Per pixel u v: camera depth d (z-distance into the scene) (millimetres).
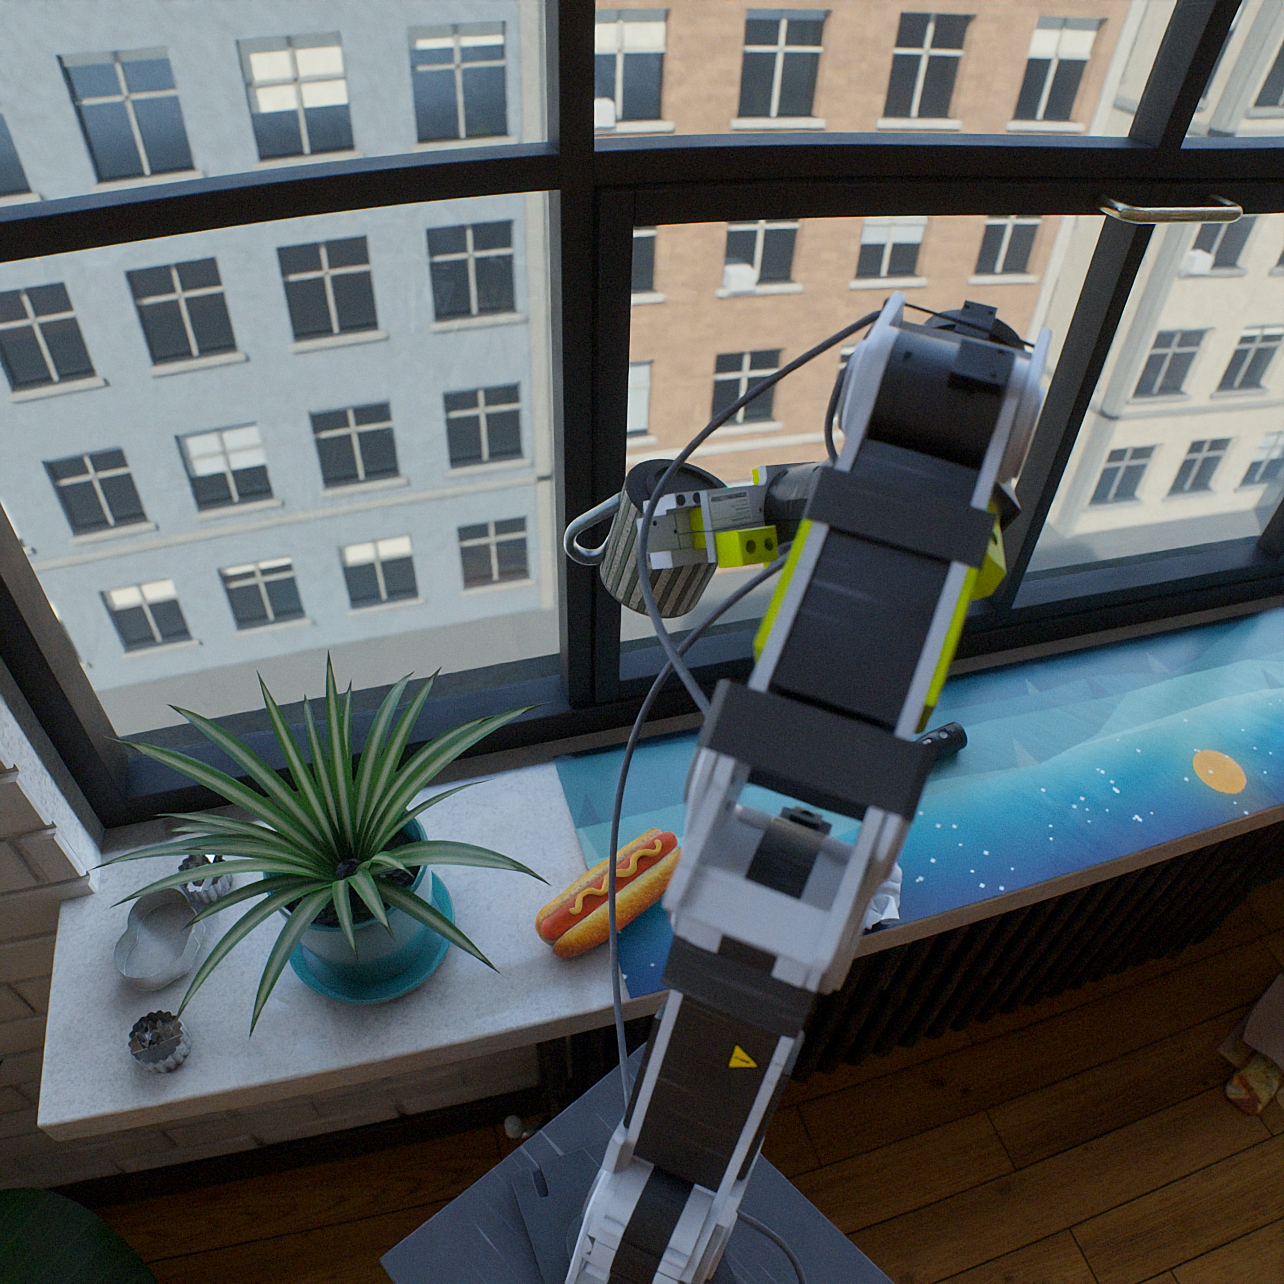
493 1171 657
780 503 518
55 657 722
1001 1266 1280
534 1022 733
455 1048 725
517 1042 747
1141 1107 1447
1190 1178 1360
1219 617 1105
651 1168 487
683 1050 444
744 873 375
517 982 757
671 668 539
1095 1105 1453
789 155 590
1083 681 1015
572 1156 657
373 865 698
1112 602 1051
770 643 347
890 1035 1280
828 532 358
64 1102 666
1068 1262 1280
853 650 342
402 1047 714
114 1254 823
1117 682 1015
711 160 580
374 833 697
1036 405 354
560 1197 635
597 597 829
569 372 669
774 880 372
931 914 803
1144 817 878
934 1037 1342
